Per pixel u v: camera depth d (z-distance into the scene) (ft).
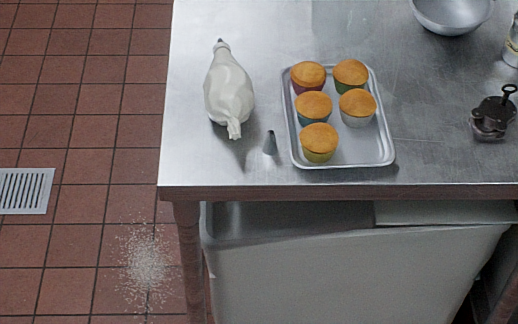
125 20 9.242
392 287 5.046
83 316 6.524
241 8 4.718
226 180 3.784
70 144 7.859
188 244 4.185
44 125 8.034
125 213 7.274
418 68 4.373
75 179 7.545
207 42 4.493
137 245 7.029
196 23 4.611
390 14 4.706
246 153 3.907
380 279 4.957
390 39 4.544
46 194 7.402
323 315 5.348
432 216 4.442
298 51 4.454
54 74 8.569
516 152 3.948
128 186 7.498
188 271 4.409
